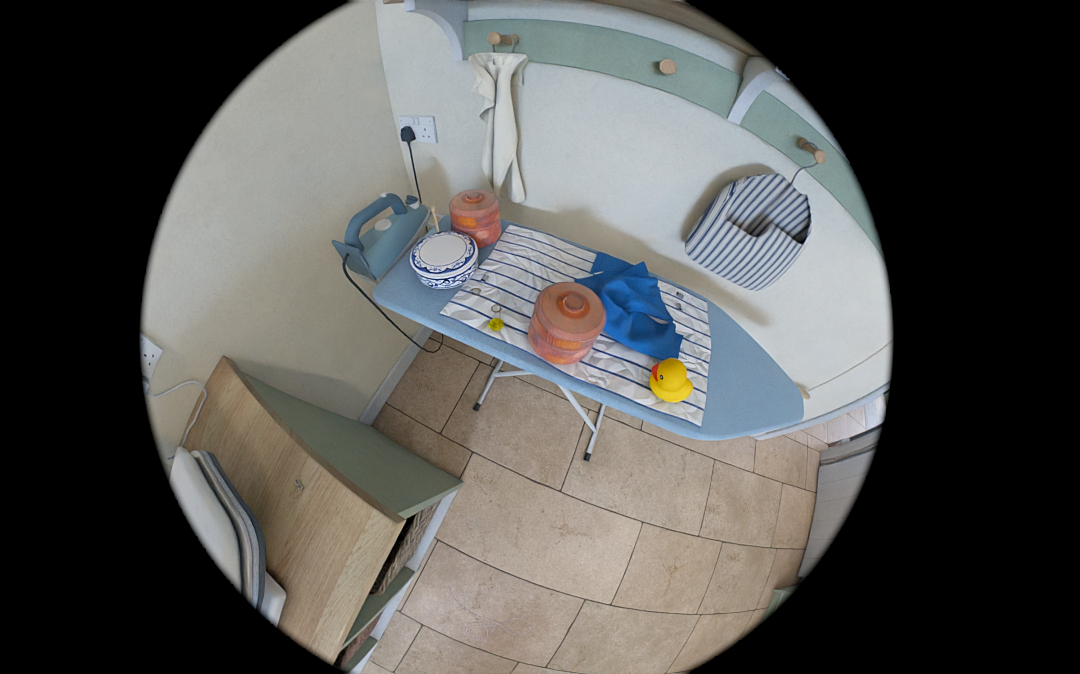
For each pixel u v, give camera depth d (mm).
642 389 419
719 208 397
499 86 374
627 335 446
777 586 646
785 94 179
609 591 826
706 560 859
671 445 1180
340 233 641
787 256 369
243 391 365
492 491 1057
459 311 482
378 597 515
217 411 333
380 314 976
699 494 1045
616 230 657
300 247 534
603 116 427
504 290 513
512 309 491
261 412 352
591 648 664
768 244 376
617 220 631
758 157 324
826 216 297
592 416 1253
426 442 1149
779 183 300
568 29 277
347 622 201
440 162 693
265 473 300
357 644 412
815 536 708
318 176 486
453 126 572
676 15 152
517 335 462
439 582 832
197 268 282
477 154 628
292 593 202
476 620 747
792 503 939
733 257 445
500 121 437
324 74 321
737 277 478
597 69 333
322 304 681
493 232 560
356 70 384
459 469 1098
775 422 387
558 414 1252
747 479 1063
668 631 667
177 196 169
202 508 133
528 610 785
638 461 1141
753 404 409
